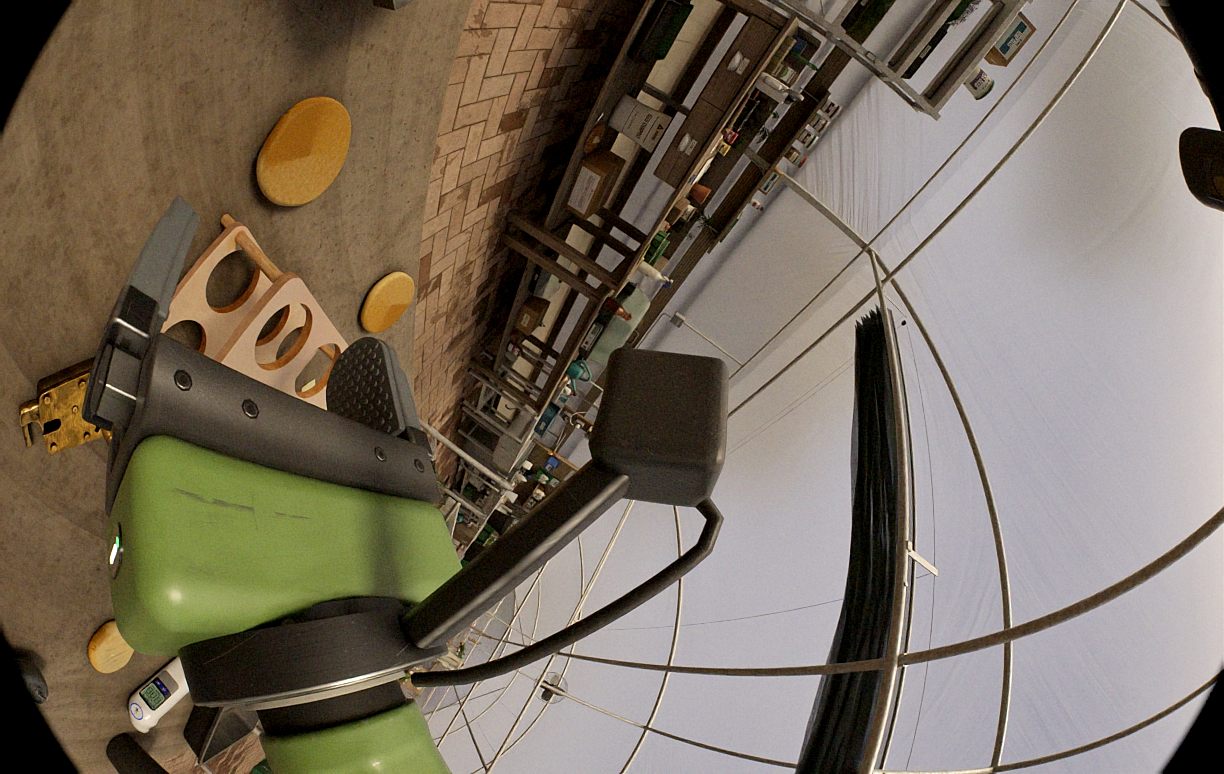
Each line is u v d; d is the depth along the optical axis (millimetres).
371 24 148
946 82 1190
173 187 101
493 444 5149
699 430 69
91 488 91
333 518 73
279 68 118
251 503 53
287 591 51
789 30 1200
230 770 1465
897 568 904
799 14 1490
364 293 339
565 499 73
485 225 2213
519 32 1209
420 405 3038
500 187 2065
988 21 854
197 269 129
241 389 63
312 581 58
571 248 2395
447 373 3221
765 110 1946
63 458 66
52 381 52
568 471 5569
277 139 141
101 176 53
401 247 352
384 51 174
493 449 5114
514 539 70
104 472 104
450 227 1874
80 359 74
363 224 278
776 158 2089
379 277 347
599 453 70
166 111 71
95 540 93
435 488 121
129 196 76
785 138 2063
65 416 63
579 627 67
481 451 5259
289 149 153
